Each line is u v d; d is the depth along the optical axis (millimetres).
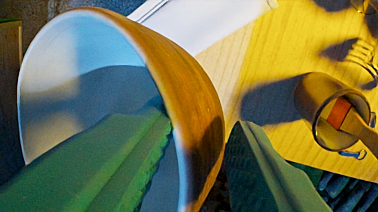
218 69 374
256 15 269
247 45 346
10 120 1407
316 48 320
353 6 269
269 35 331
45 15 1190
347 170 403
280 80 359
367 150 372
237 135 72
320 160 407
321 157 404
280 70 351
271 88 368
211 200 1048
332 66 325
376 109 332
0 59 1156
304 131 388
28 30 1262
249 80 371
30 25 1242
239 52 354
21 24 1243
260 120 399
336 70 326
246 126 72
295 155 415
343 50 308
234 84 380
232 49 354
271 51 341
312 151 403
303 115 307
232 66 367
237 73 370
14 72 1332
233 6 272
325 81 281
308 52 326
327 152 396
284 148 413
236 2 267
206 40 312
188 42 325
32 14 1202
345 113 270
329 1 280
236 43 349
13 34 1202
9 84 1312
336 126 285
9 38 1178
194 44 322
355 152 381
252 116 399
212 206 961
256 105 388
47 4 1153
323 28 303
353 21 282
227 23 286
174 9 298
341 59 315
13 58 1280
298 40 322
